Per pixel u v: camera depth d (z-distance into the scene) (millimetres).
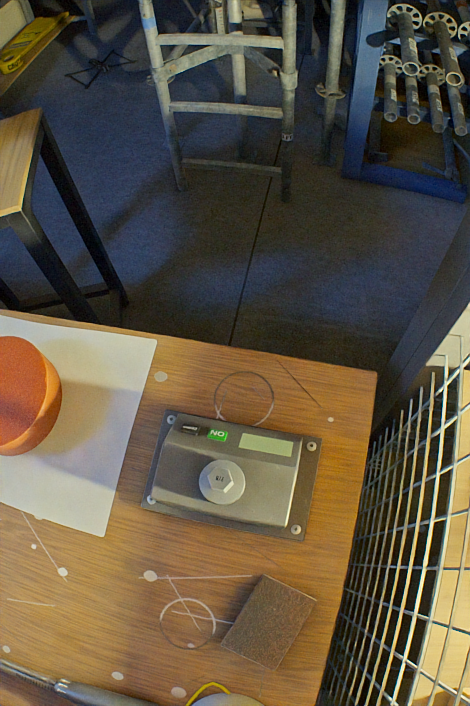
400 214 1863
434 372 550
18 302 1612
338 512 563
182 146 2060
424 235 1819
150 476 580
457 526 454
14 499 580
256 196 1919
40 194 2007
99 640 509
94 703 447
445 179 1893
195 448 525
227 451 526
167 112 1543
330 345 1652
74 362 652
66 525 566
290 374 633
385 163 1931
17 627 513
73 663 496
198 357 648
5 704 465
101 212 1931
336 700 725
